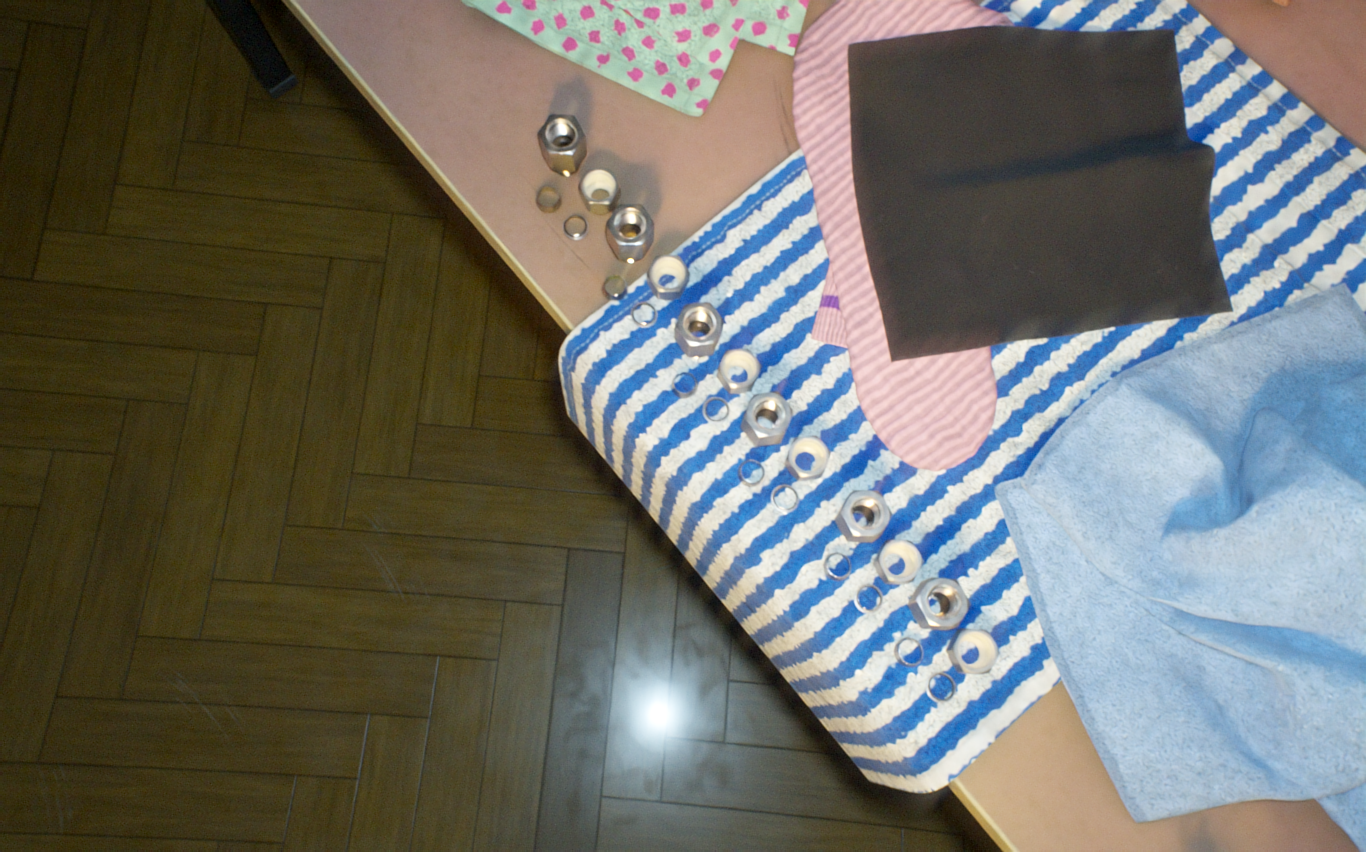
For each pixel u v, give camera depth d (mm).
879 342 530
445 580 1225
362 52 575
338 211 1330
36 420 1263
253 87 1367
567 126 538
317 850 1158
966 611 475
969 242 543
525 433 1267
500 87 572
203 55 1376
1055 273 545
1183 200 549
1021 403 531
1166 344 539
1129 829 489
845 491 518
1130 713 486
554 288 546
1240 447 523
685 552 627
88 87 1362
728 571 548
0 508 1239
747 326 539
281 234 1322
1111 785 493
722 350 535
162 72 1369
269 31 1386
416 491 1249
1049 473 508
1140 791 485
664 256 531
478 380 1282
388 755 1180
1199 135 566
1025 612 507
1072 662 497
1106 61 573
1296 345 537
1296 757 476
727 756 1184
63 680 1196
